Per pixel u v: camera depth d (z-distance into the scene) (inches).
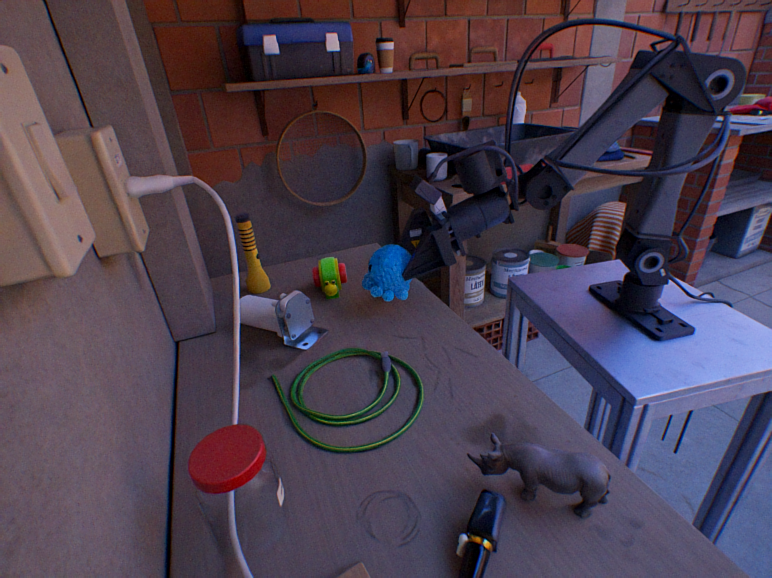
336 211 72.95
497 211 26.63
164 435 19.42
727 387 24.20
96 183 15.41
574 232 95.78
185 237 24.63
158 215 23.56
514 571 14.05
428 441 19.05
